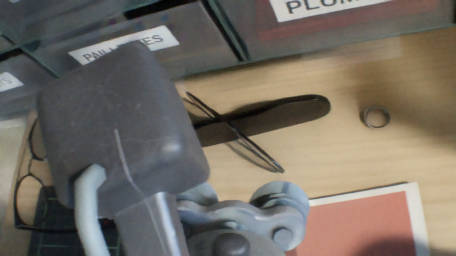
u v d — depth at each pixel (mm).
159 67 73
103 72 68
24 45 267
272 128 341
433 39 321
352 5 214
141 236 76
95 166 60
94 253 54
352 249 272
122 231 76
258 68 381
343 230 281
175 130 63
